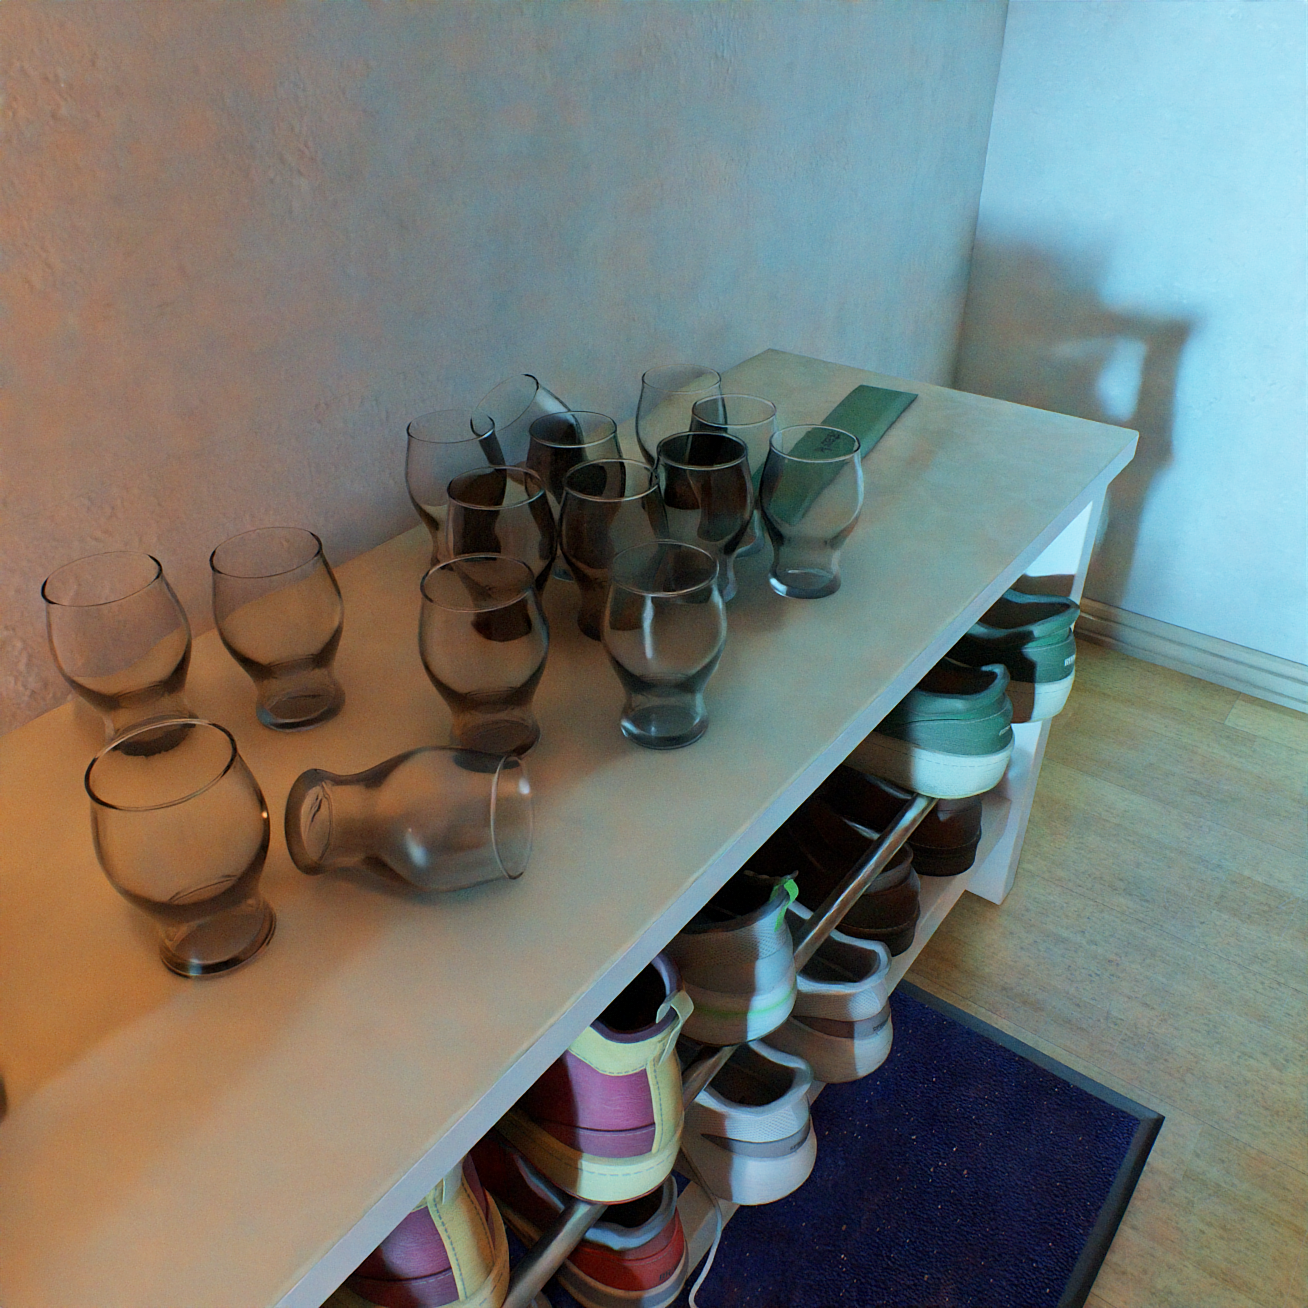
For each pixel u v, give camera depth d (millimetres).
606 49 775
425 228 700
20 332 528
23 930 457
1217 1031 1004
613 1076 513
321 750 552
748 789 525
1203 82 1174
